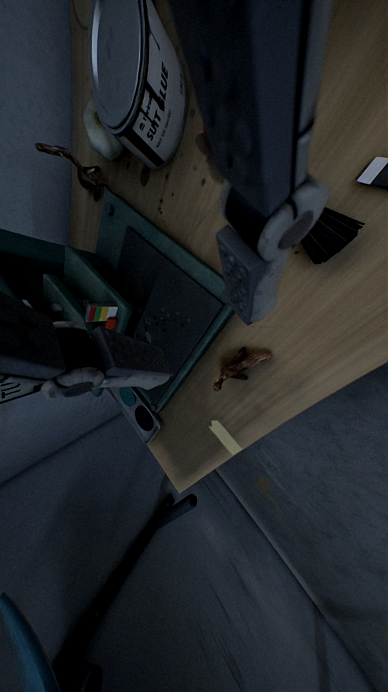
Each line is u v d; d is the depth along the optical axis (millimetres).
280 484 1209
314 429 1020
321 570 1183
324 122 156
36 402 712
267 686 977
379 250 149
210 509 1308
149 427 373
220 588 1082
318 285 173
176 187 237
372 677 1163
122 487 1162
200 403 289
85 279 191
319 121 157
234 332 230
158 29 176
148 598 944
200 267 215
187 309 231
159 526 1000
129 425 1452
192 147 216
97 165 311
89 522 1008
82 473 1125
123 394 408
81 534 971
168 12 209
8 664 748
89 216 353
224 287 203
